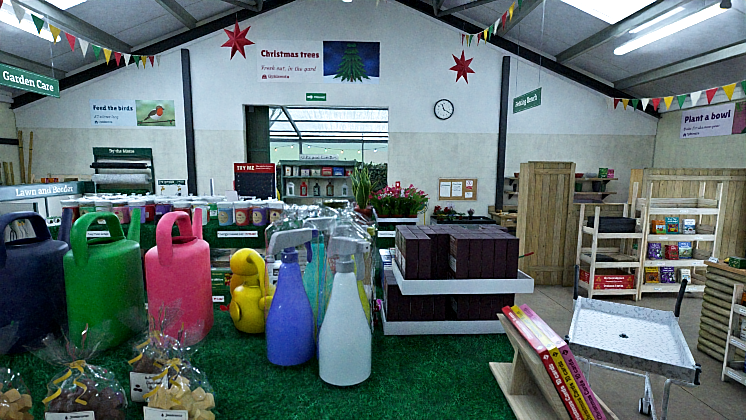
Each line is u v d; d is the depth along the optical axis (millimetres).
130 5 5975
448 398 633
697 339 4060
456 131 7718
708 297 3705
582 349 2258
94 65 7229
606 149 7914
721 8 4414
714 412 2848
